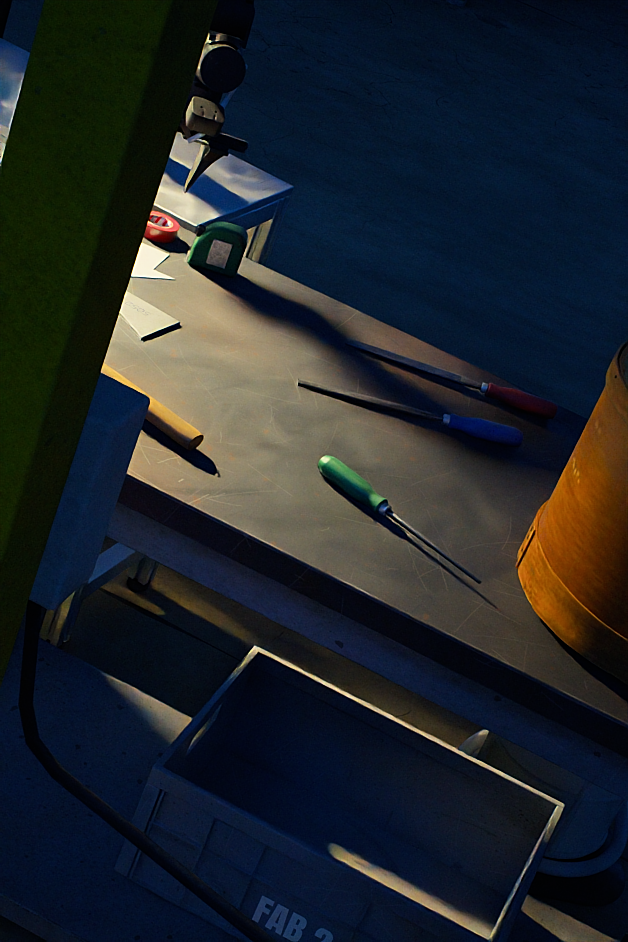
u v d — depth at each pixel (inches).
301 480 82.25
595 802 114.78
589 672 76.22
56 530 52.35
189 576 80.63
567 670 75.78
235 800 103.20
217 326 93.31
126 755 104.38
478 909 102.04
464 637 75.34
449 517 83.87
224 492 79.06
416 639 75.70
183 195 108.92
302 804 104.86
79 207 44.56
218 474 80.23
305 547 77.33
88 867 95.55
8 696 105.43
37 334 46.36
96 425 50.53
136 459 79.00
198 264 98.70
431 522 82.89
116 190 44.15
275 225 117.40
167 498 77.43
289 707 104.26
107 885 94.87
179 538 80.06
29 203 45.01
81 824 98.19
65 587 53.52
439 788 102.71
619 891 118.92
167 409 81.64
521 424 95.28
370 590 76.07
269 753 105.98
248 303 97.04
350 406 90.42
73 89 43.43
